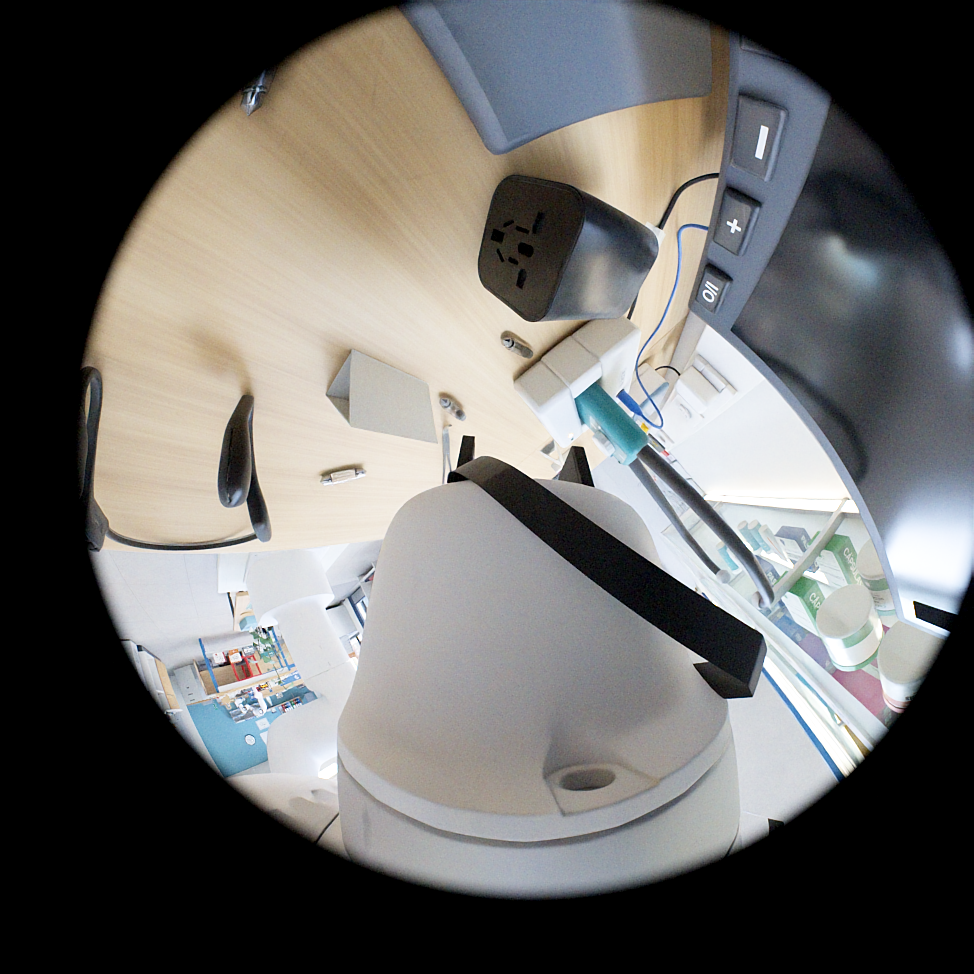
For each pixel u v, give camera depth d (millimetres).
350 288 70
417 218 65
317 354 79
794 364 74
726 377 284
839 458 70
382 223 59
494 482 50
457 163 54
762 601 110
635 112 52
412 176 51
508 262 82
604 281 80
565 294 75
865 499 57
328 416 105
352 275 67
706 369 302
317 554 284
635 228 68
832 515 197
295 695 2700
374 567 2687
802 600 172
